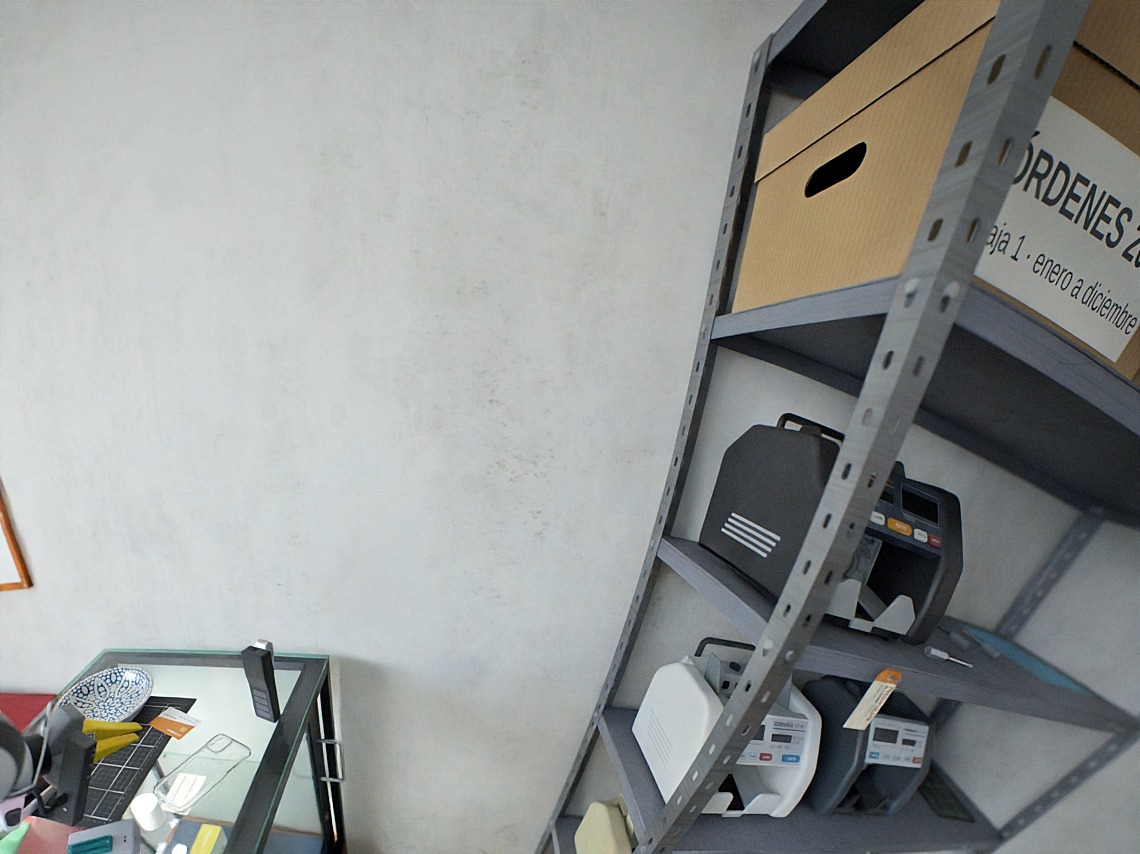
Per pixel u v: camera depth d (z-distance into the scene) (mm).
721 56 191
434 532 702
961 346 193
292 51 237
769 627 377
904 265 155
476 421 574
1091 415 168
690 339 437
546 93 257
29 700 960
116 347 500
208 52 232
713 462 550
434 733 1000
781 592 393
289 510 693
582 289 423
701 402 486
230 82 259
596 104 256
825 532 287
